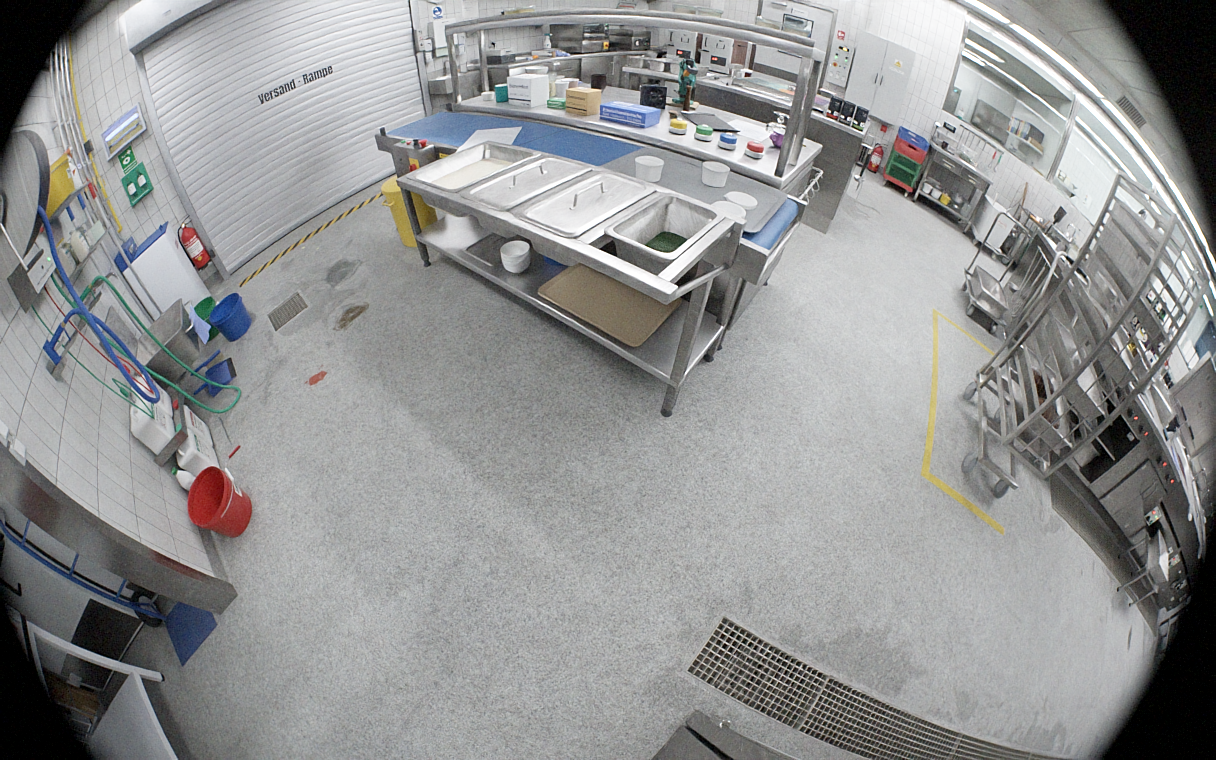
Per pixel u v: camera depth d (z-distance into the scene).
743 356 1.779
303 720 0.711
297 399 1.565
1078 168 2.307
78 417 0.452
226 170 1.820
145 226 1.390
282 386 1.610
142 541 0.571
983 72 2.949
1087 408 0.655
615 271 0.664
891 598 1.044
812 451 1.462
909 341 1.904
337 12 1.699
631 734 0.839
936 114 2.876
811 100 0.957
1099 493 0.895
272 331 1.862
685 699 0.909
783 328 1.911
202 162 1.588
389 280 2.118
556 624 1.070
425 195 0.905
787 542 1.230
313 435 1.450
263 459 1.349
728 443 1.491
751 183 1.082
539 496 1.348
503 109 1.557
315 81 2.010
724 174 1.012
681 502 1.340
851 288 2.184
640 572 1.184
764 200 1.021
